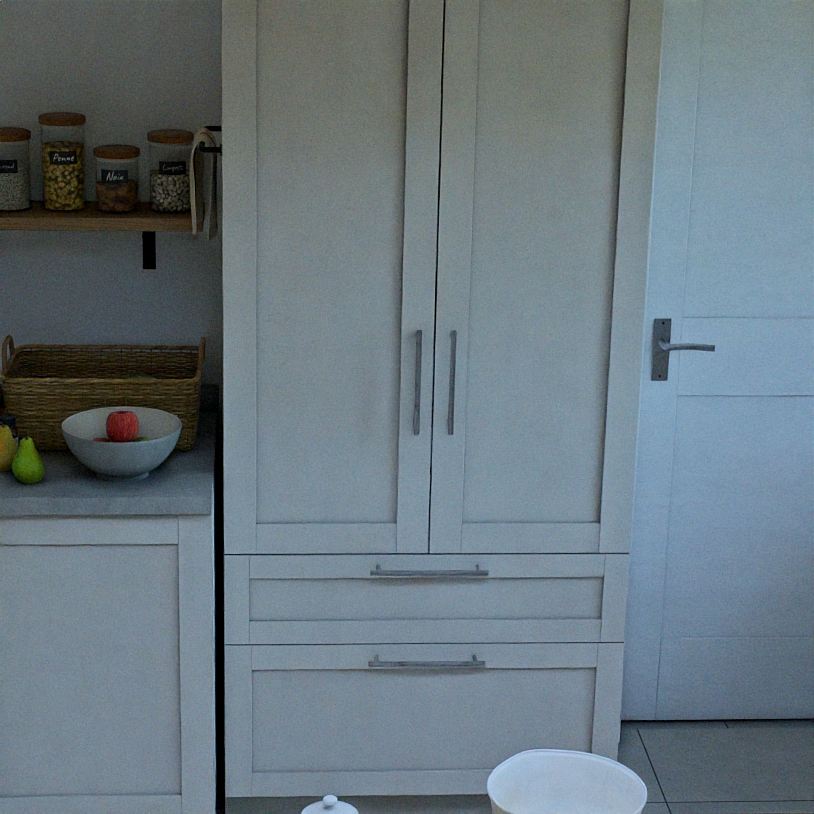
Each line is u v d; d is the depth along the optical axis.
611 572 4.328
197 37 4.396
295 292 4.097
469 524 4.271
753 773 4.857
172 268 4.550
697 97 4.634
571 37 3.977
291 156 4.011
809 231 4.751
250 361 4.127
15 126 4.427
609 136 4.044
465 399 4.185
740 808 4.685
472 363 4.170
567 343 4.171
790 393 4.864
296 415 4.178
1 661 4.171
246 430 4.171
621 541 4.307
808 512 4.972
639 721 5.118
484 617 4.348
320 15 3.930
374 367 4.158
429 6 3.931
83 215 4.331
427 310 4.120
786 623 5.060
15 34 4.366
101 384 4.264
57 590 4.131
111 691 4.209
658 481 4.910
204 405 4.632
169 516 4.091
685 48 4.589
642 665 5.059
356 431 4.198
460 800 4.550
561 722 4.439
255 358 4.125
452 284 4.107
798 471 4.936
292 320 4.114
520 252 4.104
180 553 4.117
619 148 4.053
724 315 4.800
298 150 4.008
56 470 4.200
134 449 4.048
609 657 4.390
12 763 4.244
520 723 4.432
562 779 2.711
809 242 4.759
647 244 4.110
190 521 4.097
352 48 3.954
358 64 3.964
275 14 3.923
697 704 5.104
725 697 5.103
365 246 4.078
